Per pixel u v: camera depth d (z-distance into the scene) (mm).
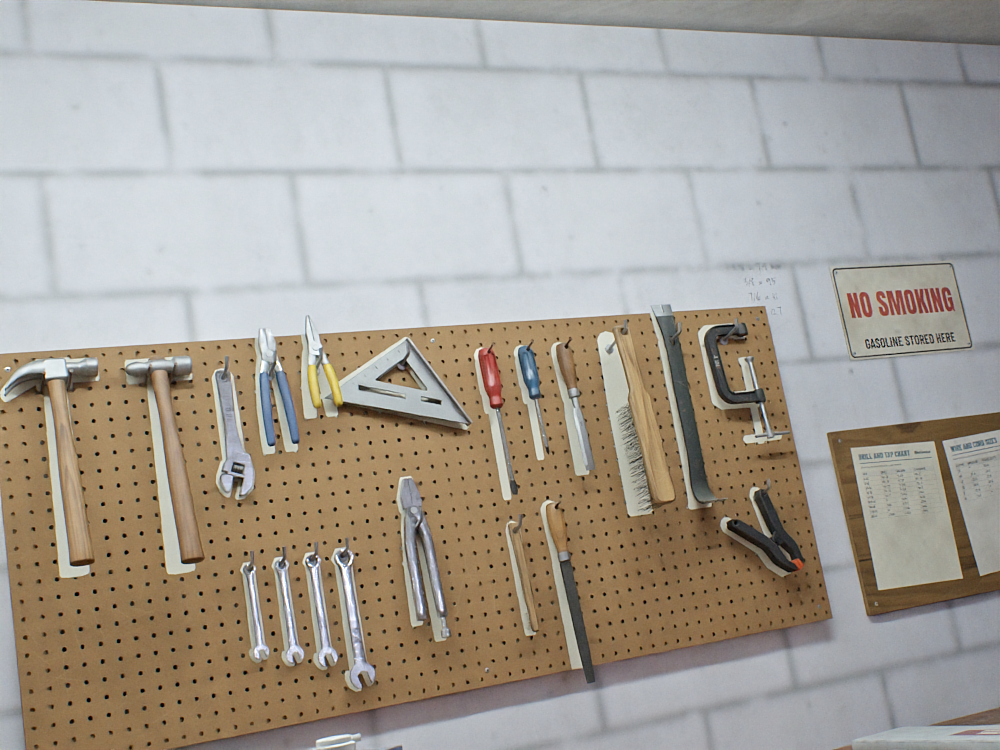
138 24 2173
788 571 2379
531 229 2392
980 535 2638
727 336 2462
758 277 2581
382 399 2143
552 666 2171
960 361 2748
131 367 1979
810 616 2406
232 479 2012
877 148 2800
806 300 2617
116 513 1943
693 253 2530
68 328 2005
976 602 2608
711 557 2350
